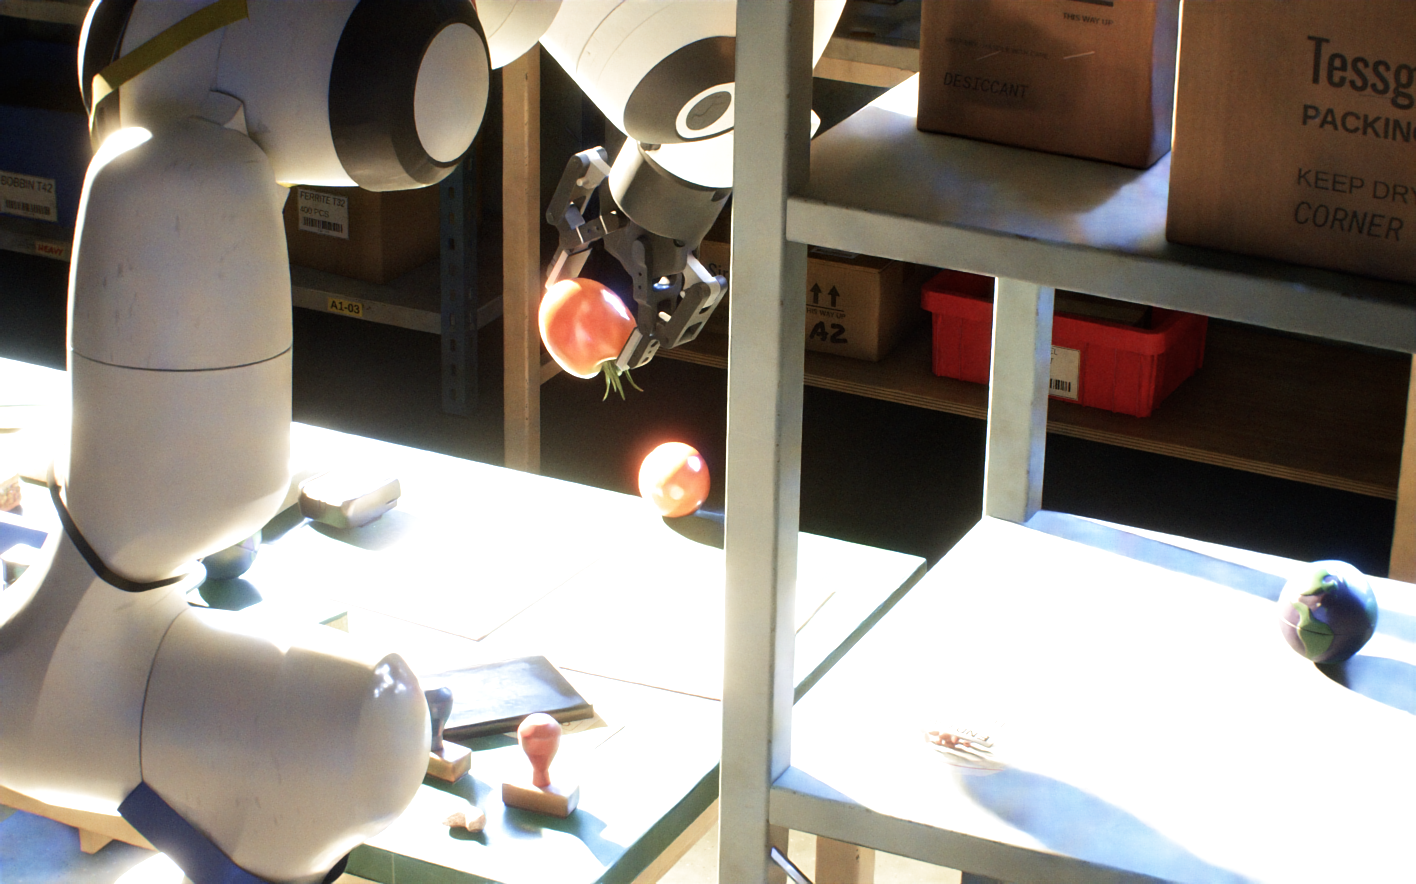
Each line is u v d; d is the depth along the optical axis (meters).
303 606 2.375
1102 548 2.272
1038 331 2.255
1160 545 2.278
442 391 4.775
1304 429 4.277
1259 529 4.455
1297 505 4.535
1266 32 1.664
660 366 4.988
